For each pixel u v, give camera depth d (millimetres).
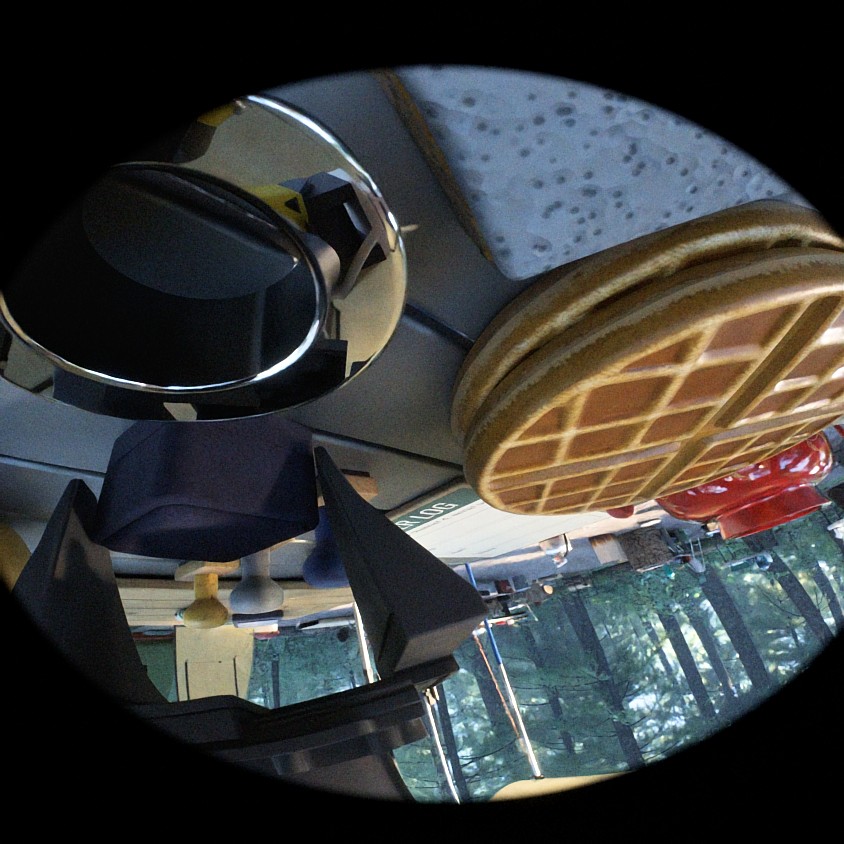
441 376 135
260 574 211
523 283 105
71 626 80
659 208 58
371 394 137
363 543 103
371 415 148
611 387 99
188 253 78
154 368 70
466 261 95
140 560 254
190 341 78
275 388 75
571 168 50
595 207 57
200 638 3948
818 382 118
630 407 111
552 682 9725
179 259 79
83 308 65
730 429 150
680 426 131
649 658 10403
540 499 169
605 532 4270
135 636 5080
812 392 124
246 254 82
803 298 76
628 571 8219
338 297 59
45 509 164
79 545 97
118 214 66
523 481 149
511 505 170
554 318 96
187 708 64
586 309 94
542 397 97
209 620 233
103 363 64
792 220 78
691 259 85
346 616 7259
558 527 370
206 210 72
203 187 67
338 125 61
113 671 91
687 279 82
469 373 120
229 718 65
